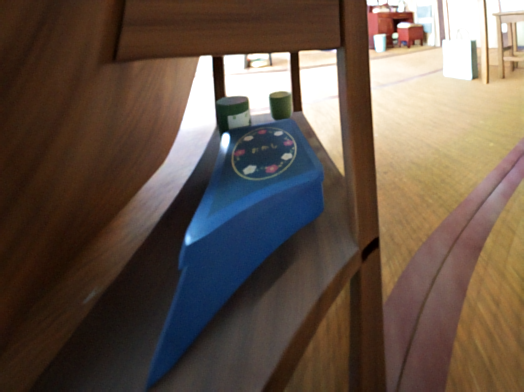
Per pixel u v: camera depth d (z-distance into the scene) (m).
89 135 0.108
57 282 0.322
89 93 0.105
